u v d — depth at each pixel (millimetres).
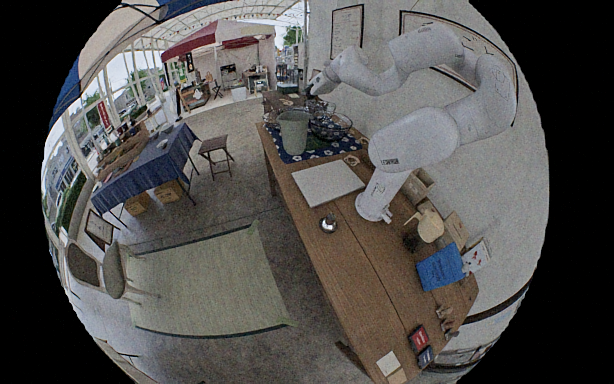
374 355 170
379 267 353
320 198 510
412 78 467
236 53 4439
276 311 789
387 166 260
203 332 587
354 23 486
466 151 337
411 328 198
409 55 144
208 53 3931
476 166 297
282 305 821
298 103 1034
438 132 140
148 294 573
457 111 128
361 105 930
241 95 3706
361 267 360
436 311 201
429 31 71
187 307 700
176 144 990
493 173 206
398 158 227
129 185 777
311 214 482
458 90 259
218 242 1124
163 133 1109
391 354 155
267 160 1128
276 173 607
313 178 572
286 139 615
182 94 3227
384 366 129
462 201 396
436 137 146
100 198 594
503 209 149
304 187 542
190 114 3445
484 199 264
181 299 733
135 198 1146
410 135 187
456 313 154
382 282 322
